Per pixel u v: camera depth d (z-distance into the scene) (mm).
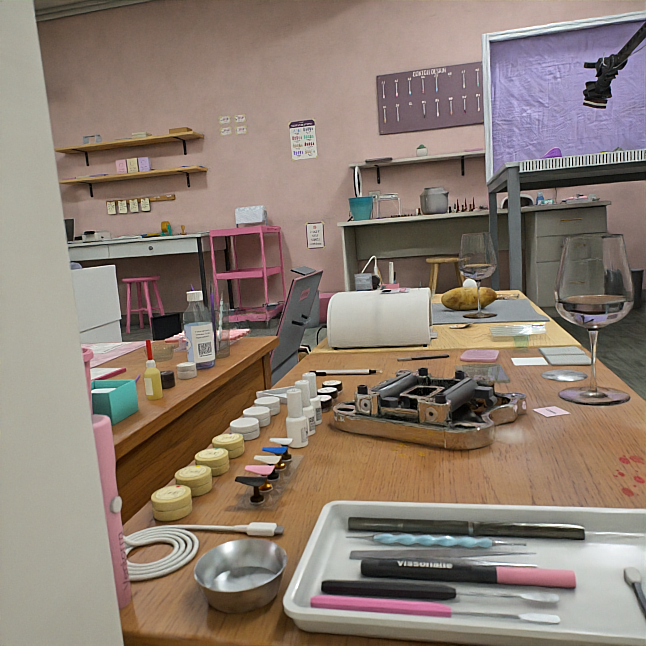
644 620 313
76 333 288
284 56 4554
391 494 495
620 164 2285
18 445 246
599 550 382
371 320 1116
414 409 628
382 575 367
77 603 280
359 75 4457
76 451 284
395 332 1104
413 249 4547
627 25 3239
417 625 306
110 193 5066
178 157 4878
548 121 3408
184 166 4708
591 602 331
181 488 496
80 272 1656
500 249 4407
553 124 3404
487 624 299
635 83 3277
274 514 475
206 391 939
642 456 533
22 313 252
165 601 369
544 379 813
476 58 4260
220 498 512
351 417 650
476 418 649
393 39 4361
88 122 5000
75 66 4941
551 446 572
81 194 5127
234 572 389
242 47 4612
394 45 4367
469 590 351
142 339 4356
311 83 4544
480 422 635
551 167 2304
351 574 376
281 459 559
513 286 2448
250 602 347
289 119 4627
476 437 578
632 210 4205
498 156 3496
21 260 253
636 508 440
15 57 254
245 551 397
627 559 370
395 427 617
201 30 4660
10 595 239
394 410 634
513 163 2358
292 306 1849
